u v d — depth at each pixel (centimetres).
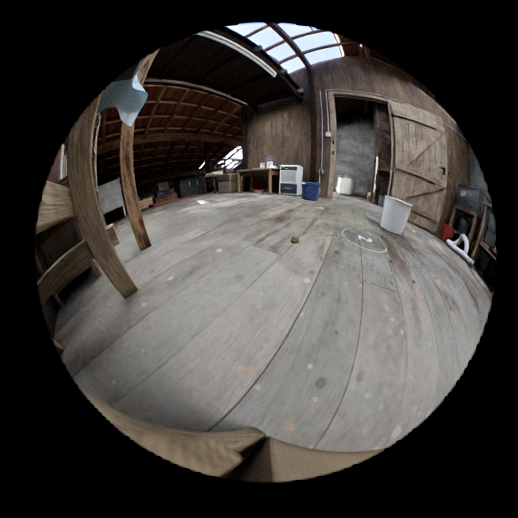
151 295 28.2
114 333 14.7
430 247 55.6
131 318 20.2
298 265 41.7
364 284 32.7
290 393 12.8
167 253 48.2
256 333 22.7
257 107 165.6
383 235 67.8
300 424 7.7
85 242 11.3
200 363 16.4
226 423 7.7
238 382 14.4
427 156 56.8
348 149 303.8
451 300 15.2
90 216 10.4
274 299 30.2
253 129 198.7
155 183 310.7
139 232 47.1
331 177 179.5
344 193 345.5
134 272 35.8
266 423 8.3
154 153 212.5
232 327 23.7
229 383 14.1
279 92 114.2
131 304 23.9
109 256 17.8
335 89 85.0
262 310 27.5
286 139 182.7
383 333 18.7
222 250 50.0
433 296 21.3
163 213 128.1
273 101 146.4
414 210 109.0
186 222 85.3
